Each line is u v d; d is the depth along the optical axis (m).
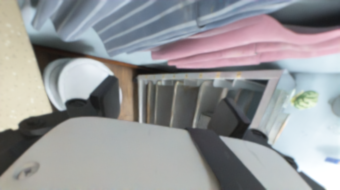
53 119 0.064
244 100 0.973
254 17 0.250
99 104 0.074
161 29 0.245
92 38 0.480
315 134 0.862
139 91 1.005
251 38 0.276
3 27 0.088
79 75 0.464
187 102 0.934
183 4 0.196
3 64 0.094
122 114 1.121
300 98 0.756
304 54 0.318
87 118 0.050
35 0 0.274
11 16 0.089
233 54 0.363
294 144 0.950
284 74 0.452
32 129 0.058
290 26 0.262
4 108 0.103
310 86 0.820
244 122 0.079
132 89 1.093
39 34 0.471
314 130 0.860
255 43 0.316
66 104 0.065
